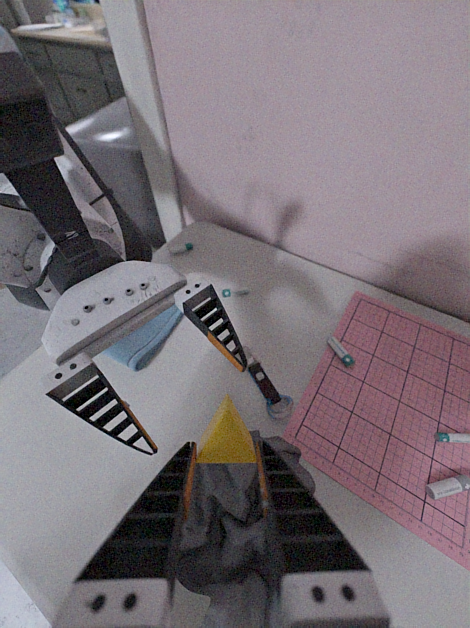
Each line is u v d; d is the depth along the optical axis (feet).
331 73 1.051
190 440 1.061
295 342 1.335
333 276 1.617
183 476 0.447
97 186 1.167
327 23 0.958
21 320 1.959
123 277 0.714
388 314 1.428
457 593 0.796
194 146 1.648
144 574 0.340
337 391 1.171
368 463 1.001
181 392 1.180
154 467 1.003
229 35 1.144
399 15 0.855
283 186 1.511
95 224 0.758
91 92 6.283
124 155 2.927
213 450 0.516
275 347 1.318
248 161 1.520
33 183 0.508
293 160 1.377
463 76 0.872
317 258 1.741
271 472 0.457
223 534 0.859
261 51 1.124
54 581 0.814
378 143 1.129
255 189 1.627
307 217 1.568
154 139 1.725
